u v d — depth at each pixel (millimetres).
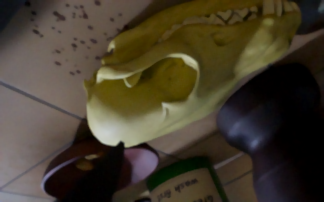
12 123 220
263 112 278
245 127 290
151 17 181
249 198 459
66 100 221
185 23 167
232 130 302
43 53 177
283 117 274
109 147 239
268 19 146
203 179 393
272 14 146
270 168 263
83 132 266
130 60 175
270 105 275
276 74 280
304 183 236
